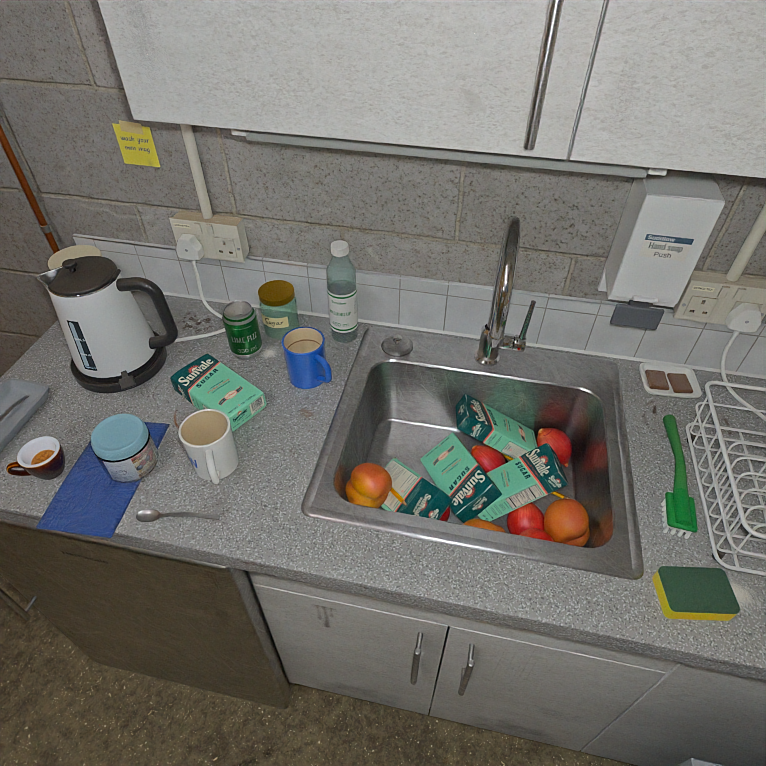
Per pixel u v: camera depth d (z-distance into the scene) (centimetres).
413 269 112.8
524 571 82.9
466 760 141.7
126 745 143.5
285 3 57.3
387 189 101.8
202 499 91.3
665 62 54.1
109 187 114.3
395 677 120.4
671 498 88.3
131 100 68.2
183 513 88.2
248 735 145.2
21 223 126.2
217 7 58.9
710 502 91.5
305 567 83.1
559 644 91.2
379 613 97.7
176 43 62.4
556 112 59.2
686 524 84.7
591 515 100.1
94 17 91.4
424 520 88.6
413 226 106.0
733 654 74.8
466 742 144.4
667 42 52.9
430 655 106.8
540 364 114.3
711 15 50.8
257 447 99.0
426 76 59.4
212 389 102.9
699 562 84.1
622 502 91.2
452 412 121.1
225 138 101.4
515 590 80.8
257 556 84.3
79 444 99.2
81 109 103.4
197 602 101.6
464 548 85.5
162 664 138.7
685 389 108.0
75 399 106.9
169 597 102.9
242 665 124.3
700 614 76.5
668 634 76.6
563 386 110.3
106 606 114.8
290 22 58.5
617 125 58.8
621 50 54.1
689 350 111.4
